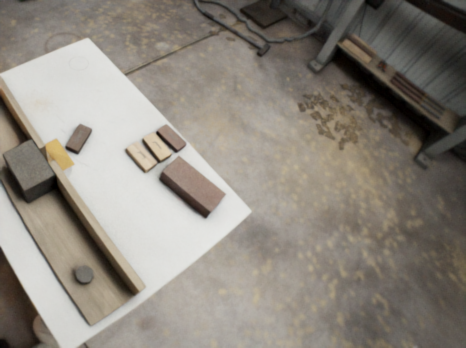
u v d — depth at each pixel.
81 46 1.189
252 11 2.931
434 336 1.347
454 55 1.991
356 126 2.207
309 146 2.063
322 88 2.431
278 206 1.780
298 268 1.548
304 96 2.355
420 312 1.408
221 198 0.810
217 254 1.595
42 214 0.782
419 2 1.671
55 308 0.659
